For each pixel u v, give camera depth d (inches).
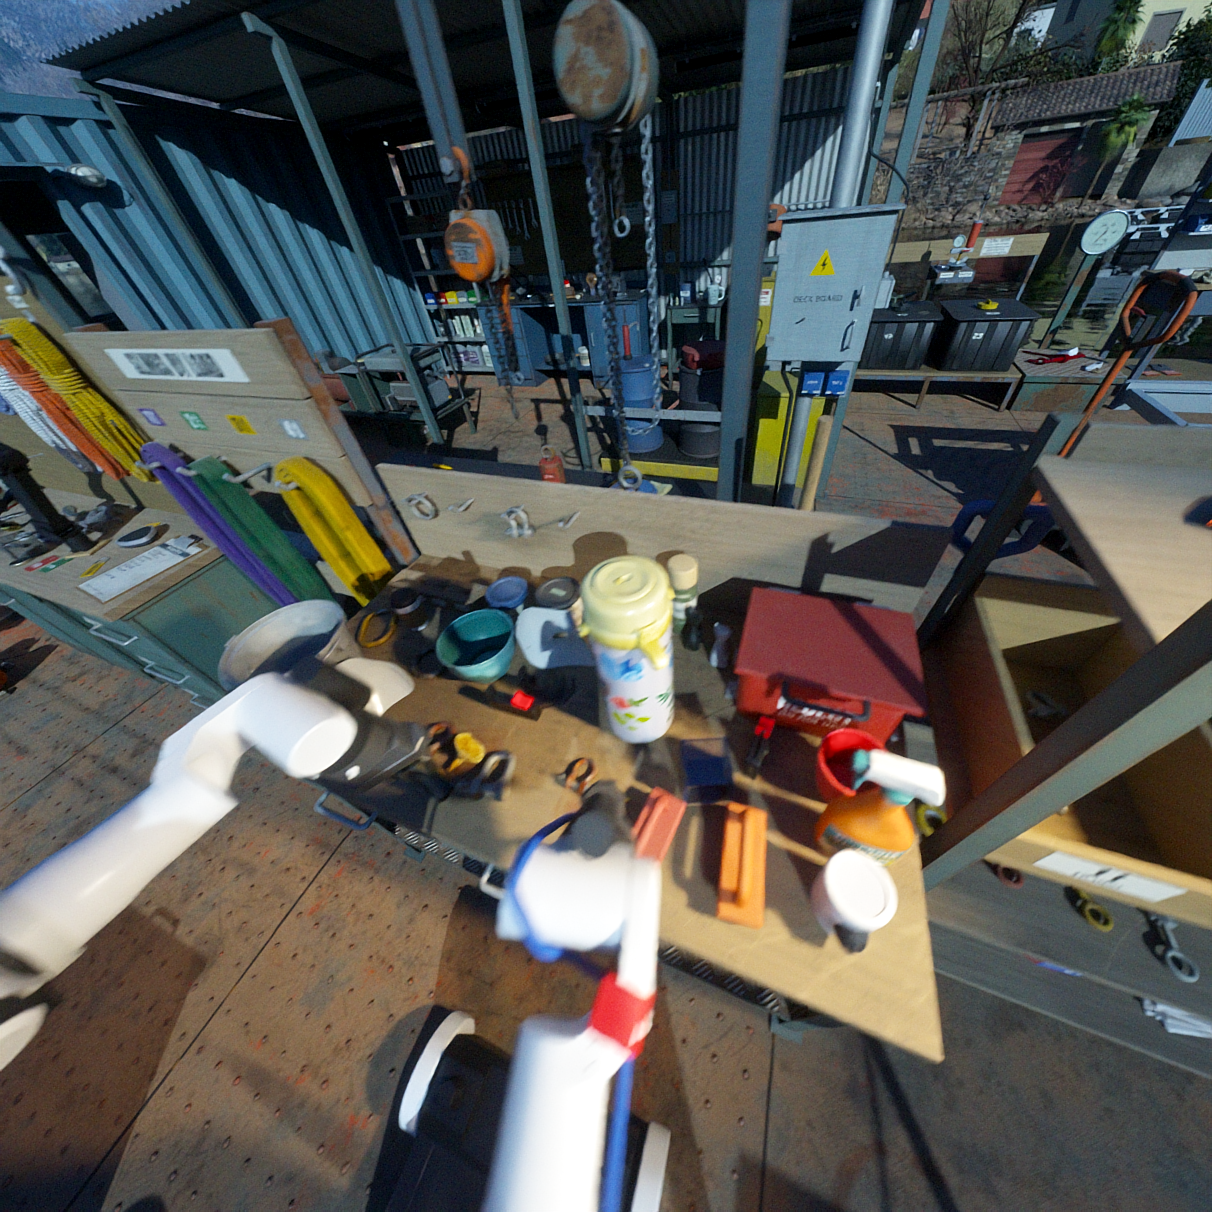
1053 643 30.99
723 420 41.07
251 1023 46.77
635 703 27.56
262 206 148.28
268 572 59.68
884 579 32.30
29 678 89.07
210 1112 42.19
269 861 58.80
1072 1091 38.70
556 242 97.22
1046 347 151.06
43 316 47.09
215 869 58.63
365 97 136.60
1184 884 20.09
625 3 91.32
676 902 24.25
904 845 21.60
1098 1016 37.75
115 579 56.73
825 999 20.88
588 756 31.11
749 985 39.99
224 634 64.23
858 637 28.93
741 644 29.37
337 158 166.42
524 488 38.88
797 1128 38.47
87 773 71.34
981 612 29.48
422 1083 37.20
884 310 148.45
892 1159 36.84
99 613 51.91
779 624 30.38
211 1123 41.66
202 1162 39.92
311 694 18.56
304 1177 38.79
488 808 28.98
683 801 28.24
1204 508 19.48
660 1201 36.28
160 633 57.33
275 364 36.35
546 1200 9.46
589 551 41.44
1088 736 16.45
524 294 182.70
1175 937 30.97
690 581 34.47
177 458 49.17
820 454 29.76
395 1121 40.78
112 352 42.94
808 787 28.23
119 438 54.60
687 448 125.06
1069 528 19.95
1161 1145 36.23
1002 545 30.01
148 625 56.06
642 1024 11.28
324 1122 41.10
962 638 31.16
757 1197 36.03
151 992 49.45
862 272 64.15
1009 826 21.37
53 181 106.88
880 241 61.28
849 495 113.65
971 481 113.64
